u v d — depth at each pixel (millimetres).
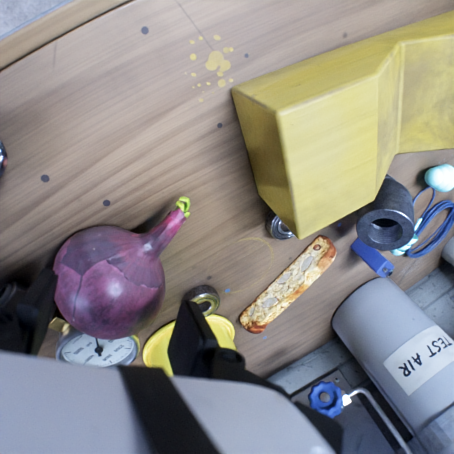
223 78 181
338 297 387
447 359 291
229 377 97
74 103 157
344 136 161
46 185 176
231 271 280
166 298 269
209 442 51
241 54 176
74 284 156
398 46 174
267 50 180
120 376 69
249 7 162
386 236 254
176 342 140
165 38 156
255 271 293
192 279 267
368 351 349
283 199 187
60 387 57
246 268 285
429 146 221
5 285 192
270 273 303
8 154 157
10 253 190
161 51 160
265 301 306
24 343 89
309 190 173
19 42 131
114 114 169
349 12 183
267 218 255
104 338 169
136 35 150
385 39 185
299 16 174
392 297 366
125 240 174
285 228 264
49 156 167
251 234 263
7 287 188
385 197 235
